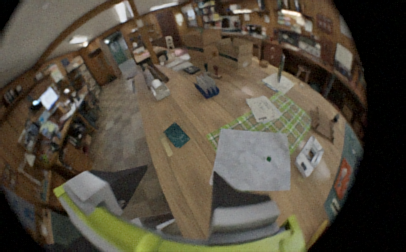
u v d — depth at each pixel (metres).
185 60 0.920
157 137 0.418
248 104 0.391
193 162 0.310
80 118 1.886
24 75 0.613
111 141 1.781
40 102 0.716
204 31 0.877
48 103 1.064
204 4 2.436
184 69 0.745
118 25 3.518
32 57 0.616
